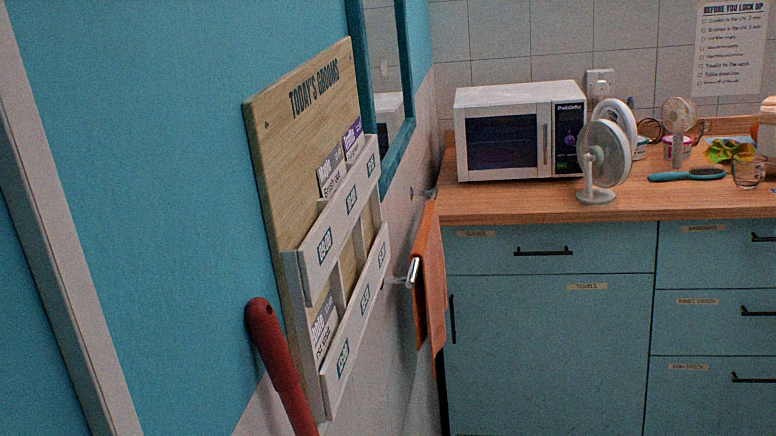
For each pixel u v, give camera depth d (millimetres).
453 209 1720
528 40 2061
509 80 2123
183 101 489
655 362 1803
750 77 1986
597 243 1687
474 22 2067
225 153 559
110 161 396
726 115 2047
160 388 444
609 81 2025
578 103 1726
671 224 1630
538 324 1818
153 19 449
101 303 383
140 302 424
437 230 1507
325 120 827
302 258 655
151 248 439
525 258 1741
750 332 1714
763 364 1746
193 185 501
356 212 879
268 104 631
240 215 587
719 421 1846
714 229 1615
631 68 2040
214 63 543
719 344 1745
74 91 364
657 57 2013
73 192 361
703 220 1611
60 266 325
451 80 2157
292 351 701
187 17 498
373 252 985
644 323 1759
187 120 494
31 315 326
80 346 341
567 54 2057
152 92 446
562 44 2047
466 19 2068
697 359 1776
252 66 624
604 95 2046
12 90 296
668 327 1751
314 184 772
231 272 564
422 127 1845
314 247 687
